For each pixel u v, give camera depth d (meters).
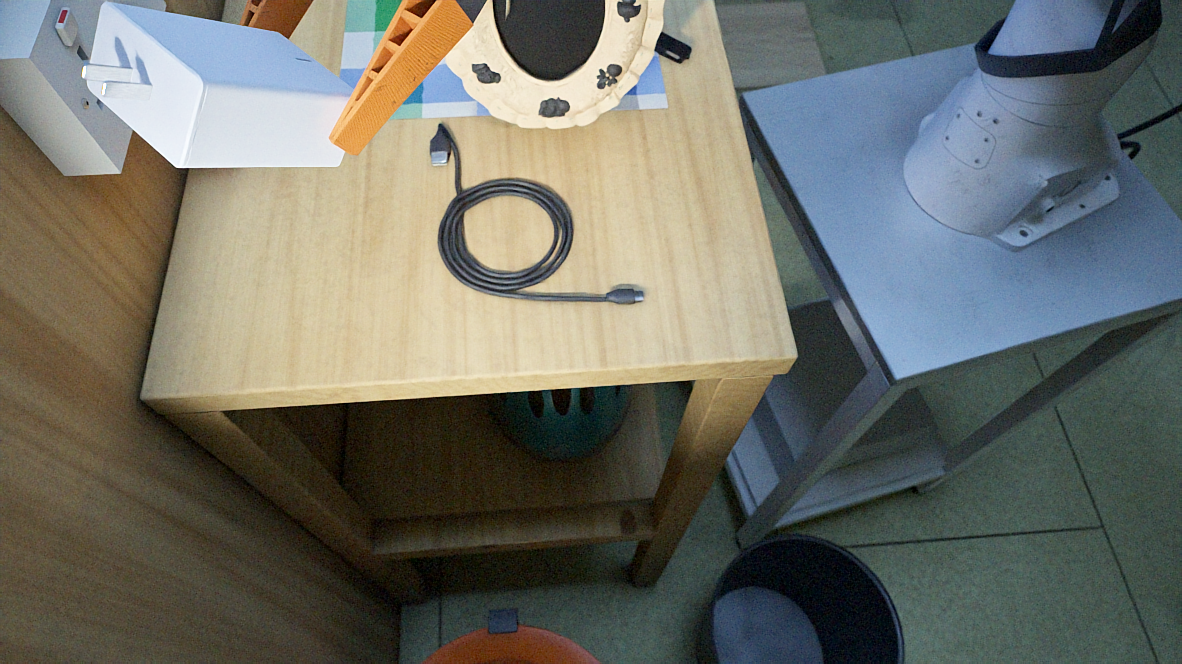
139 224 0.522
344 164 0.600
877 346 0.717
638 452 0.994
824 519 1.376
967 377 1.517
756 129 0.854
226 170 0.595
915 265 0.760
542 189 0.586
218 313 0.534
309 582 0.831
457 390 0.530
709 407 0.597
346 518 0.834
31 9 0.385
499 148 0.610
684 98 0.640
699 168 0.604
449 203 0.576
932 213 0.786
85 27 0.417
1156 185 1.762
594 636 1.275
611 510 0.975
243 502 0.668
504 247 0.564
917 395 1.221
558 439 0.903
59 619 0.414
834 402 1.213
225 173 0.593
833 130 0.844
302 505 0.740
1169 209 0.799
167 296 0.539
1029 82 0.641
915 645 1.277
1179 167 1.789
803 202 0.796
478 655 0.920
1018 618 1.300
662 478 0.874
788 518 1.240
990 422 1.133
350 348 0.522
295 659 0.773
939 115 0.786
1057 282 0.753
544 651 0.927
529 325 0.533
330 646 0.892
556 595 1.305
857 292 0.744
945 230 0.781
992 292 0.746
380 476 0.973
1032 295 0.746
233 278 0.548
